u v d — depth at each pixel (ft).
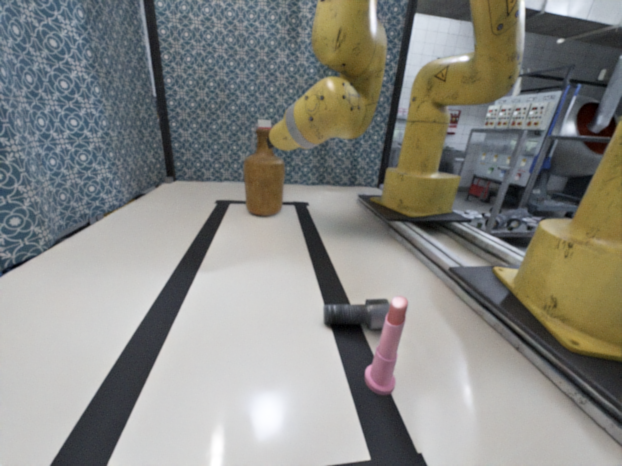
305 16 2.272
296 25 2.283
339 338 0.784
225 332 0.777
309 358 0.709
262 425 0.542
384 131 2.722
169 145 2.417
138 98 2.080
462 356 0.748
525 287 0.810
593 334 0.654
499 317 0.861
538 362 0.716
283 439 0.520
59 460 0.460
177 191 2.245
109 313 0.818
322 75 2.430
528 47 14.761
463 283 1.002
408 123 1.623
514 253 1.226
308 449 0.506
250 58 2.347
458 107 15.530
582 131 12.935
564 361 0.613
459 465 0.495
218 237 1.410
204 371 0.651
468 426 0.565
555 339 0.672
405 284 1.091
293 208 1.997
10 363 0.631
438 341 0.798
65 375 0.613
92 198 1.552
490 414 0.593
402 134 15.467
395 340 0.576
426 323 0.872
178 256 1.187
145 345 0.712
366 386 0.641
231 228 1.542
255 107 2.501
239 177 2.755
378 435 0.537
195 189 2.348
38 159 1.193
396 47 2.434
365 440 0.527
